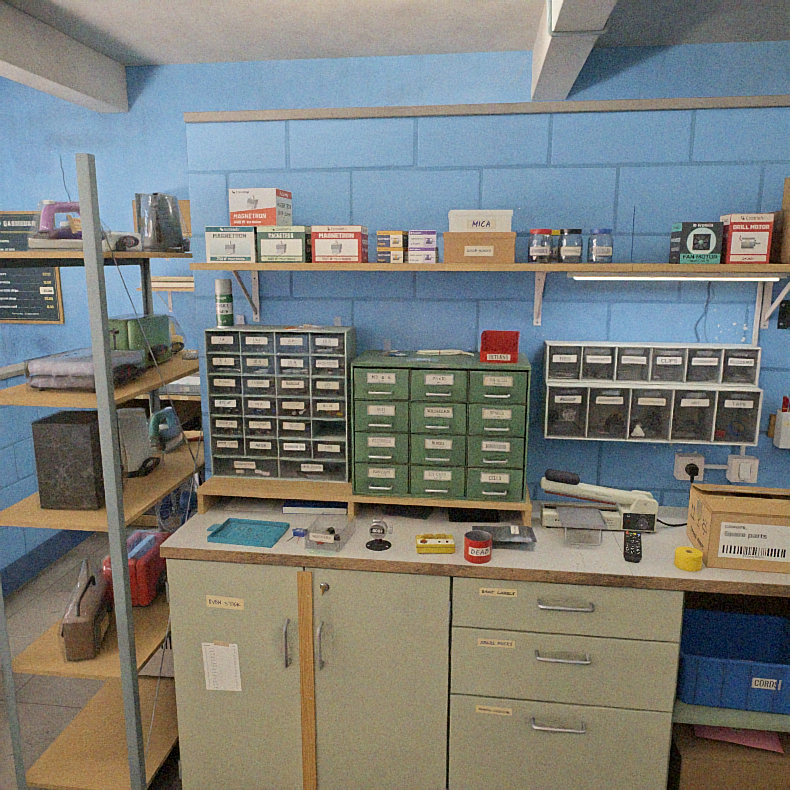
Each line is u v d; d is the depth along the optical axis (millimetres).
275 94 4127
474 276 2048
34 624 3036
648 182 1930
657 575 1646
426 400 1879
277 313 2154
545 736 1776
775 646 1956
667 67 3808
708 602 2129
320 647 1772
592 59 3851
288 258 1918
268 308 2155
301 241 1902
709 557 1682
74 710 2461
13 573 3334
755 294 1951
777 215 1799
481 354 1871
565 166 1953
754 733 1854
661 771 1751
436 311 2085
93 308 1647
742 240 1754
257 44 3783
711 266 1717
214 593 1826
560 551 1780
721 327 1982
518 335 1886
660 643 1683
